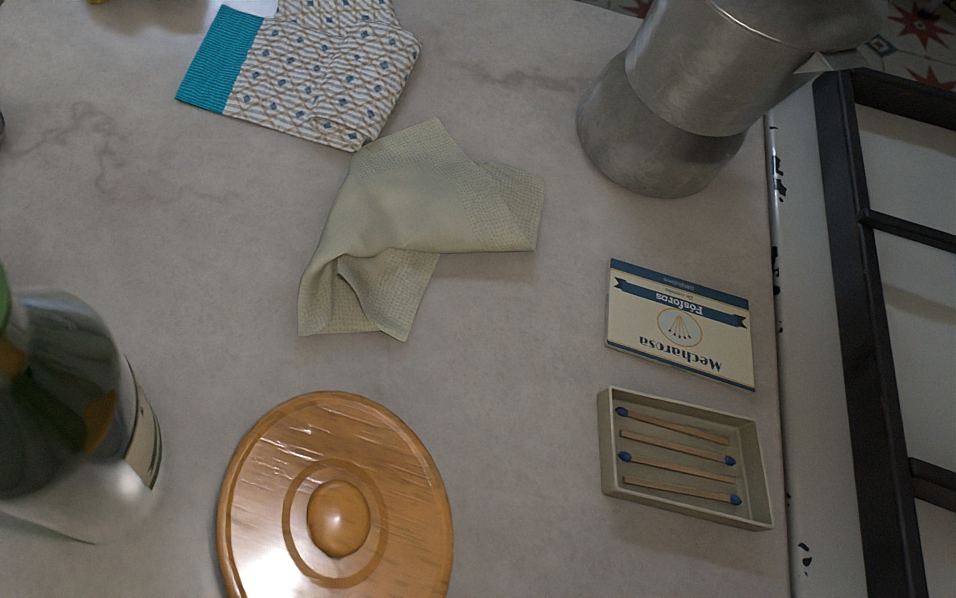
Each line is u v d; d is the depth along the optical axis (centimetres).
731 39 37.9
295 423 32.4
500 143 52.6
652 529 38.6
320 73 55.1
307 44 56.7
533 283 46.4
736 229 49.0
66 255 46.9
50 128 52.5
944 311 47.1
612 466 38.7
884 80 54.2
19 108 53.5
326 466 31.4
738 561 37.8
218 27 57.9
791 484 41.2
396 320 44.4
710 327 44.4
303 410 32.7
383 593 28.8
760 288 46.6
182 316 44.7
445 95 55.0
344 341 44.0
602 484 39.5
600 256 47.6
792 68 37.7
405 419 41.5
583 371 43.3
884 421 40.2
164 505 38.7
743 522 37.4
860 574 38.6
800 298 47.4
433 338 44.2
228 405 41.7
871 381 42.0
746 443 40.5
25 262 46.5
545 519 38.7
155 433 33.9
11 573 36.8
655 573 37.4
